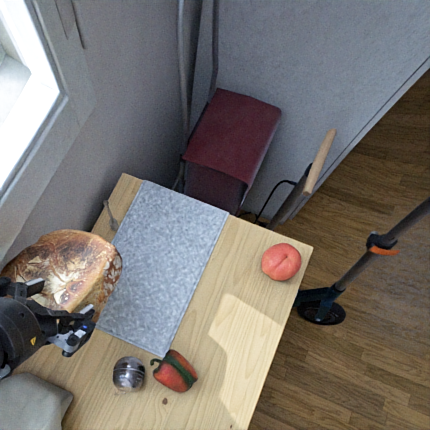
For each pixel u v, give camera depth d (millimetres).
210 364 636
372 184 1556
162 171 1178
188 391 624
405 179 1557
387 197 1538
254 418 1307
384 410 1310
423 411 1311
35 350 310
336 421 1301
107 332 650
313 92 896
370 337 1381
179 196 721
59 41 383
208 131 900
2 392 527
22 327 282
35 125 400
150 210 715
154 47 710
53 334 327
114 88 610
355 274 974
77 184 625
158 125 928
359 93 868
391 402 1317
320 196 1546
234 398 620
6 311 278
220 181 909
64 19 382
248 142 887
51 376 634
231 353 640
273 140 1081
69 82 417
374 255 870
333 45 812
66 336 339
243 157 876
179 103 1032
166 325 652
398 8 762
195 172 922
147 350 640
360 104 887
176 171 1397
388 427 1296
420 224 1502
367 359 1358
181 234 701
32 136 397
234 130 893
